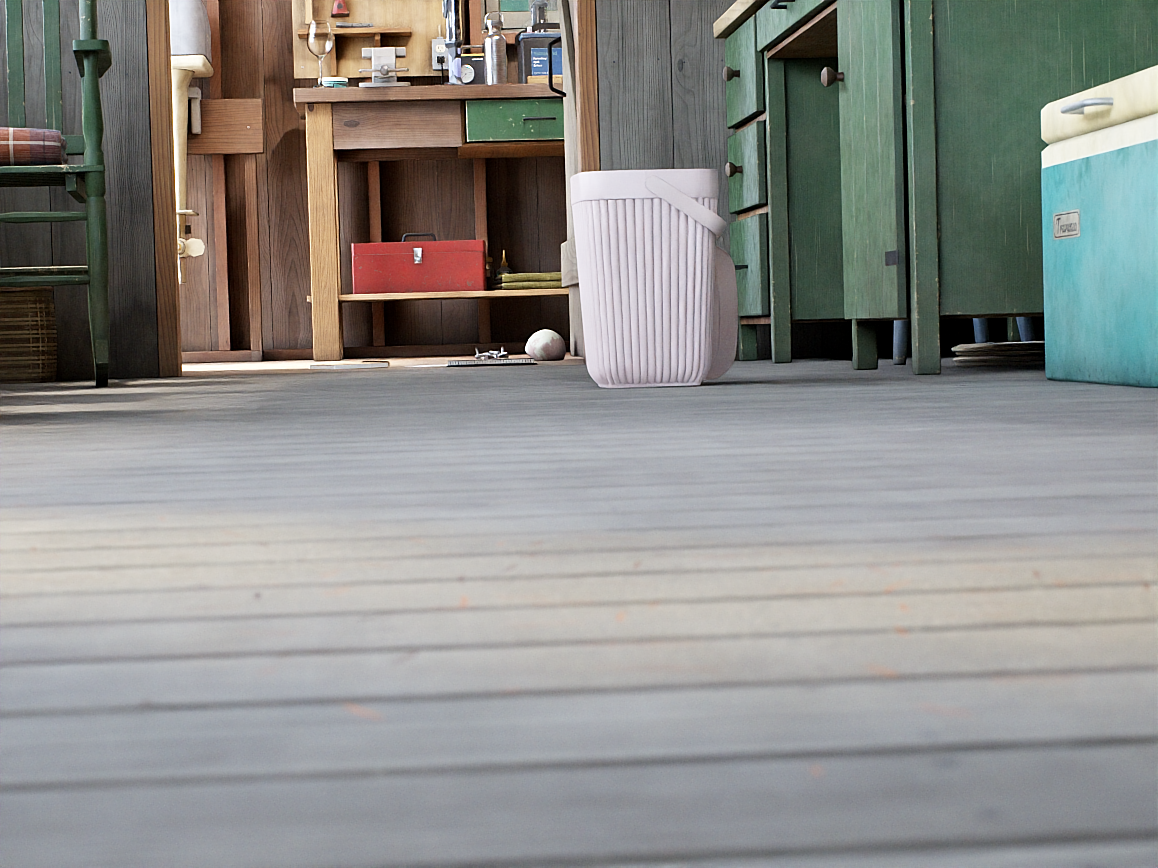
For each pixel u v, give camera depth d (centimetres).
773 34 477.4
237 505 124.3
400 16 851.6
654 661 62.2
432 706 55.8
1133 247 276.3
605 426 209.7
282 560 93.1
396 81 791.3
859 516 106.1
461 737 51.4
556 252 869.6
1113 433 172.5
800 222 502.6
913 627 67.5
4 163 452.5
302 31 837.3
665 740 50.3
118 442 205.5
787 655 62.6
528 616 72.7
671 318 337.6
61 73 492.0
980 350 413.9
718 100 556.1
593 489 128.8
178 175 818.6
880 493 119.8
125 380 524.0
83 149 490.5
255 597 80.2
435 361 701.4
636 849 39.9
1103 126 289.0
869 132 385.1
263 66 858.8
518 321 869.6
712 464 148.5
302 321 863.7
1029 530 96.8
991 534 95.5
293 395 350.0
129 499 131.4
